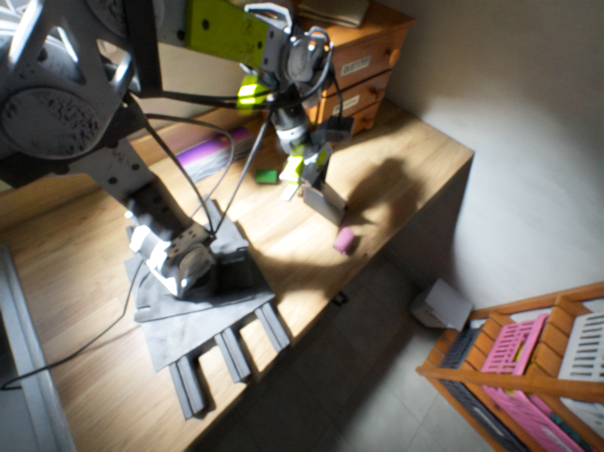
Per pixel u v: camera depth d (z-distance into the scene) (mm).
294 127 372
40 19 109
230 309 430
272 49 241
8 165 131
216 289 431
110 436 355
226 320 420
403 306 1370
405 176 700
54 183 516
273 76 276
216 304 424
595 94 539
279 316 464
